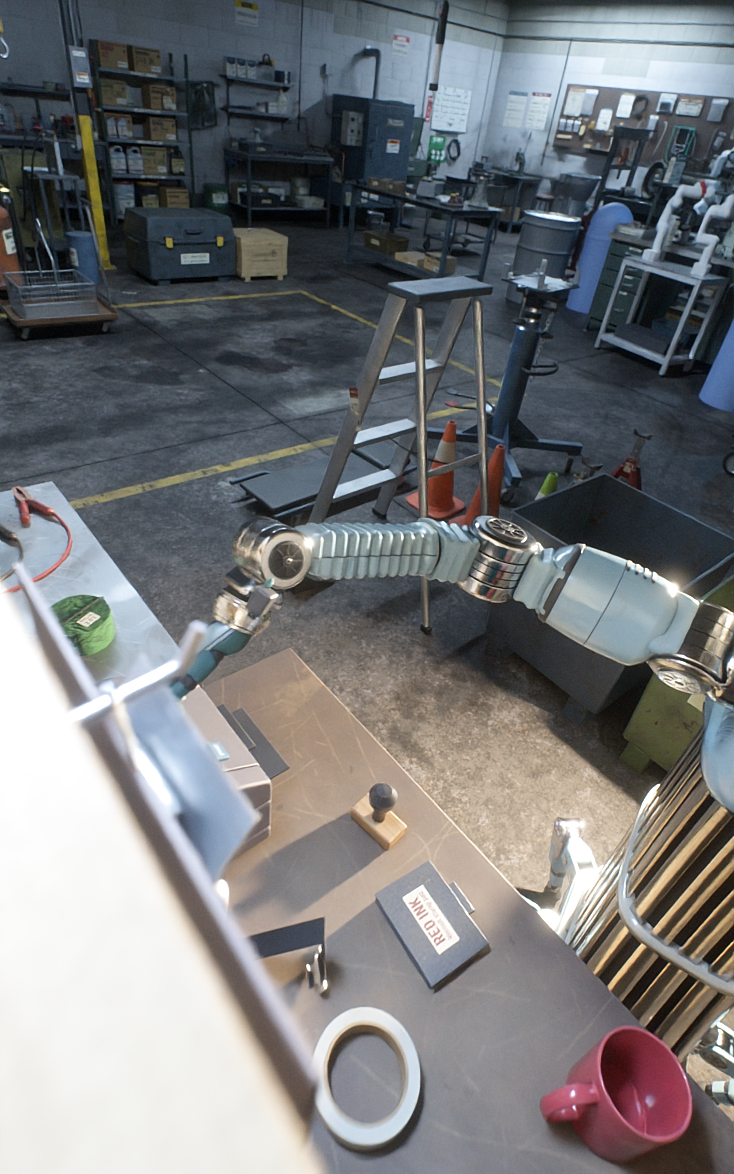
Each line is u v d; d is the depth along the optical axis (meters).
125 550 2.663
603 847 1.802
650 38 9.056
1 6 6.681
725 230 6.746
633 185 9.886
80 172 7.928
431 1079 0.596
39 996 0.095
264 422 3.826
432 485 3.133
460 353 5.350
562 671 2.127
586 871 1.439
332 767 0.860
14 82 7.073
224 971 0.183
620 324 5.747
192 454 3.403
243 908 0.701
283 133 9.247
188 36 7.869
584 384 5.058
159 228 5.693
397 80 9.919
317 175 9.848
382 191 6.824
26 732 0.132
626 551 2.369
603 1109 0.528
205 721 0.727
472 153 11.598
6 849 0.112
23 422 3.483
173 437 3.537
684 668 0.735
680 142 9.152
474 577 0.804
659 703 1.857
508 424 3.476
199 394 4.056
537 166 11.003
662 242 5.300
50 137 7.118
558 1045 0.629
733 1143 0.583
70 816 0.118
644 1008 1.045
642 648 0.749
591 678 2.034
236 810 0.202
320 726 0.914
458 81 10.609
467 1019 0.639
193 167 8.311
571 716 2.168
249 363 4.604
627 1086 0.605
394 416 4.118
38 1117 0.084
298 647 2.313
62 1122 0.084
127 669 1.013
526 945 0.702
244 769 0.685
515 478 3.228
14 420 3.490
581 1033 0.640
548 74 10.337
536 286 2.994
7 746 0.129
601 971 1.083
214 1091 0.088
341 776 0.851
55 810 0.119
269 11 8.283
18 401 3.686
